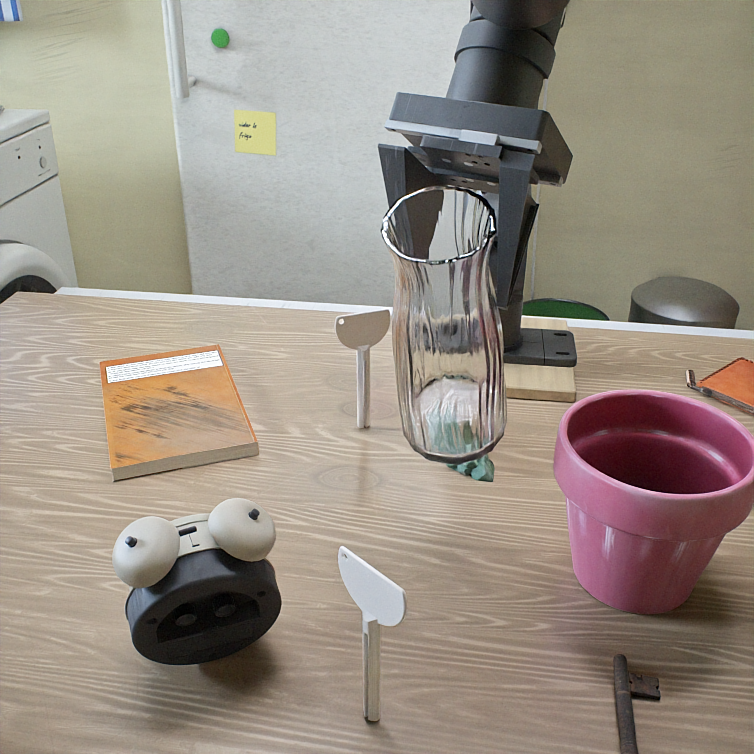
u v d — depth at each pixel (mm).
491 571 636
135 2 1542
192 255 1594
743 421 829
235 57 1403
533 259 2075
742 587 619
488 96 482
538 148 461
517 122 466
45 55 1613
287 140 1461
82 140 1689
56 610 597
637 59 1875
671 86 1892
